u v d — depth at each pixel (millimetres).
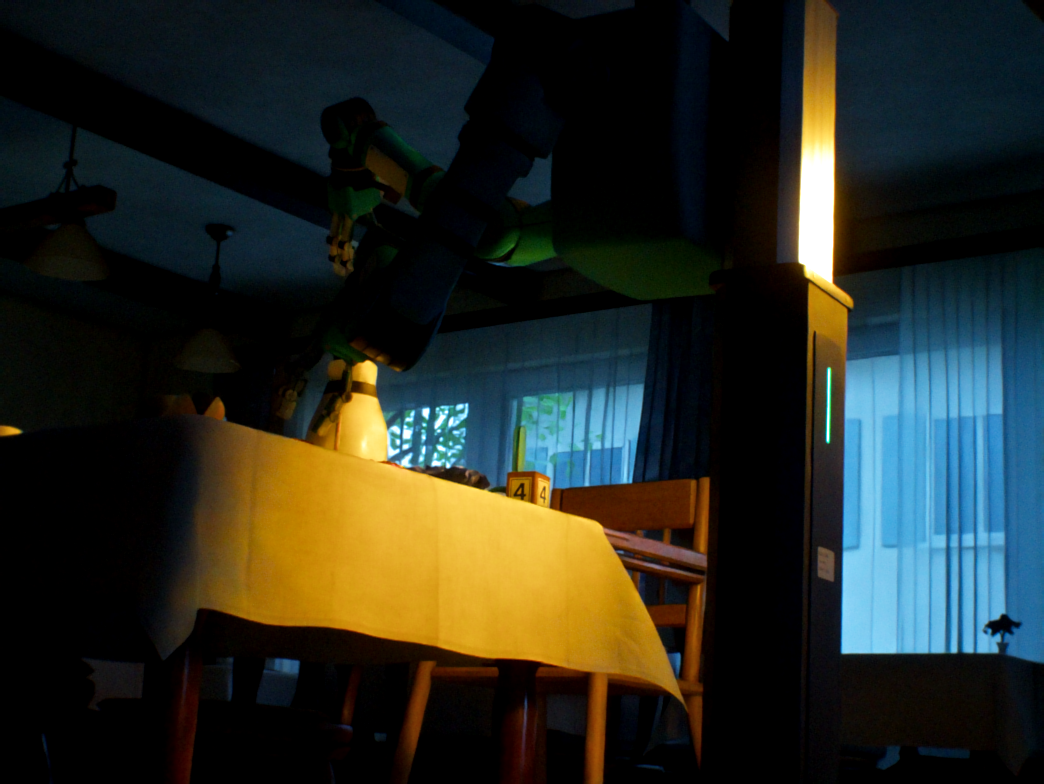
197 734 2919
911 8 5208
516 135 1852
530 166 1888
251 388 8757
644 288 2101
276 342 8657
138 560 1898
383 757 5074
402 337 1877
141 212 7504
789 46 1939
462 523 2292
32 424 8950
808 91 1945
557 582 2452
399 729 5092
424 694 2998
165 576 1810
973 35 5365
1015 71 5607
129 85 6119
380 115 6268
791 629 1782
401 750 2968
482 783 7385
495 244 2382
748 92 1946
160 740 1951
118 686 5158
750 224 1908
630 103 1928
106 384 9362
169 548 1827
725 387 1864
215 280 7586
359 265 2163
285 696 6614
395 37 5607
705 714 1809
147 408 2579
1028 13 5199
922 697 4350
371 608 2131
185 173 6986
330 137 2541
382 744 5152
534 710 2488
